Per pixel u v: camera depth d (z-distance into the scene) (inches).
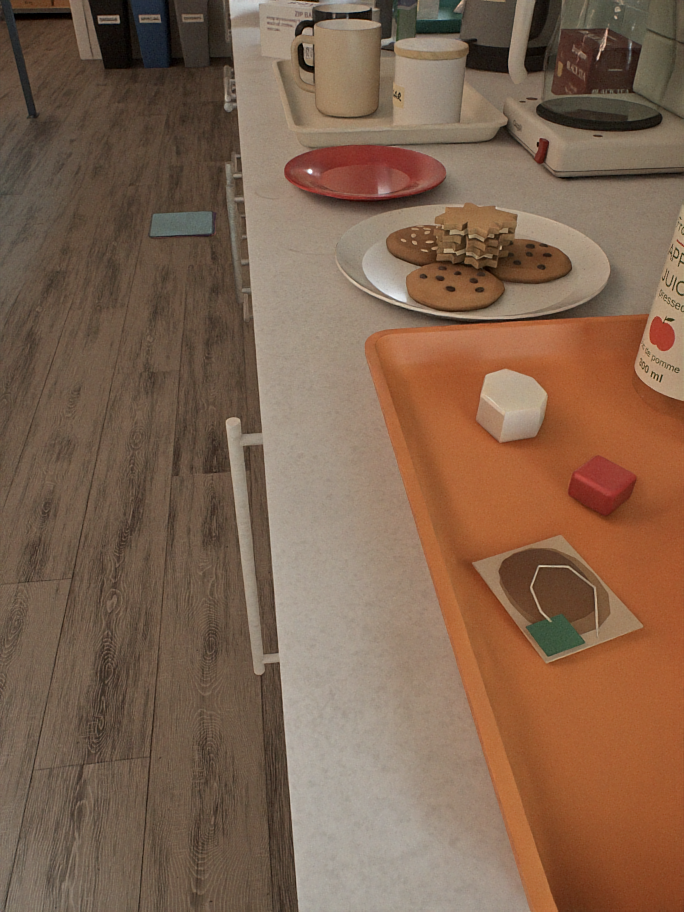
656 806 9.95
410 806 10.00
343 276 22.78
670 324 15.61
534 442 16.20
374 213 26.88
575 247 23.48
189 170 141.13
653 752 10.56
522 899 9.11
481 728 9.82
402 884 9.24
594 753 10.54
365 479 15.29
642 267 23.37
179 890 42.38
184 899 42.02
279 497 14.85
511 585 12.65
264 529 65.32
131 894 42.21
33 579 60.68
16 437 75.60
